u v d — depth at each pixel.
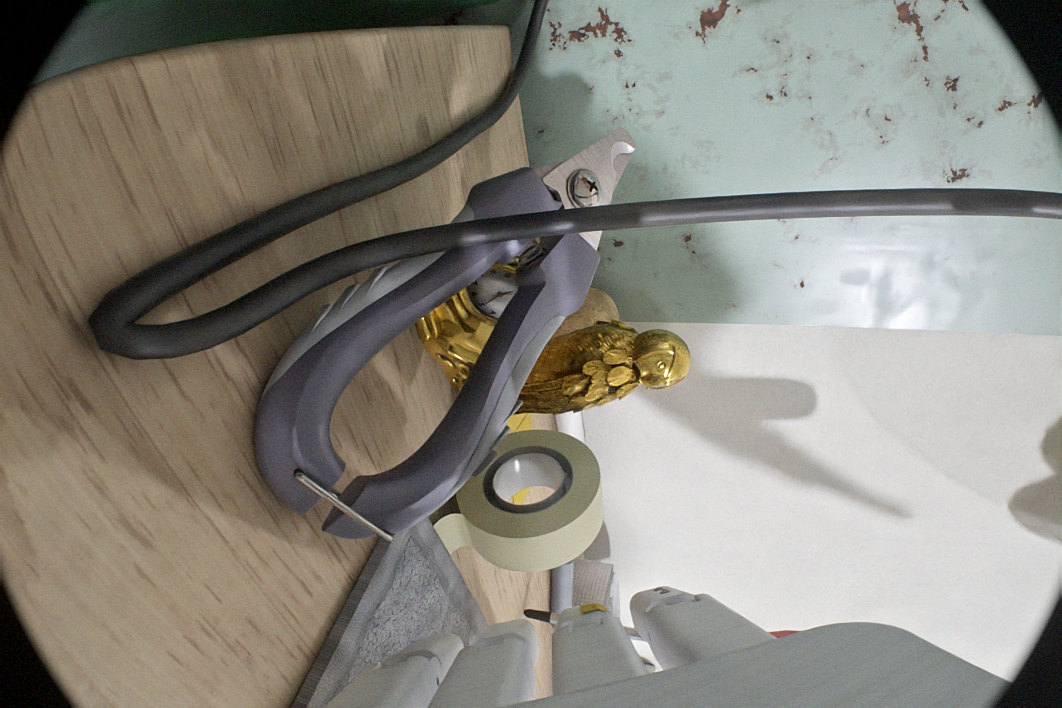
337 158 0.121
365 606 0.132
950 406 0.270
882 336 0.262
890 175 0.218
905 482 0.308
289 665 0.110
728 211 0.107
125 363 0.075
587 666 0.074
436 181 0.167
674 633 0.081
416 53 0.150
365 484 0.109
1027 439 0.264
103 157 0.069
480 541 0.175
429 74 0.159
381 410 0.144
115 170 0.071
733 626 0.076
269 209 0.102
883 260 0.240
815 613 0.408
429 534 0.164
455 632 0.184
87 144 0.066
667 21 0.212
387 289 0.110
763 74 0.212
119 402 0.074
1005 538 0.307
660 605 0.098
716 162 0.240
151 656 0.078
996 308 0.233
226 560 0.095
